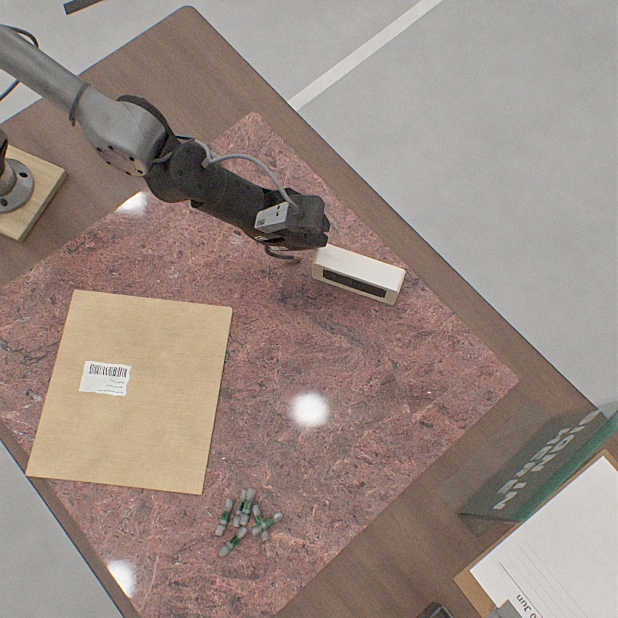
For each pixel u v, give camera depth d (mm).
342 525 878
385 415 927
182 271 1000
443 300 989
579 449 678
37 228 1026
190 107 1103
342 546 869
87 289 990
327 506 886
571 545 871
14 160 1035
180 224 1027
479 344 963
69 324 967
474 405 933
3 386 940
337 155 1073
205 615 842
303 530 876
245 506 865
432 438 917
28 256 1010
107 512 883
